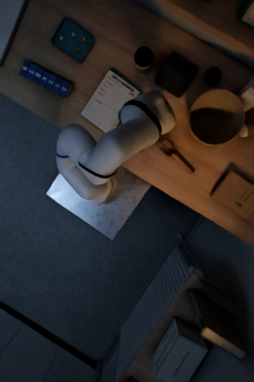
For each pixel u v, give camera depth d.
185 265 1.250
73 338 1.910
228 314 0.841
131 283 1.813
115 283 1.826
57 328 1.915
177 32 0.788
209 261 1.200
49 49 0.835
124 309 1.841
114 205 0.972
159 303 1.285
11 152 1.802
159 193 1.722
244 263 0.922
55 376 1.585
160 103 0.572
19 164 1.806
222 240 1.198
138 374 0.923
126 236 1.779
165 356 0.792
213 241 1.287
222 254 1.119
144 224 1.756
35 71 0.822
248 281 0.842
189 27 0.763
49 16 0.824
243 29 0.462
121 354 1.374
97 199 0.900
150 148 0.835
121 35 0.806
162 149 0.823
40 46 0.837
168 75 0.795
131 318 1.596
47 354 1.699
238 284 0.884
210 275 1.112
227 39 0.475
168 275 1.388
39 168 1.793
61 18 0.820
